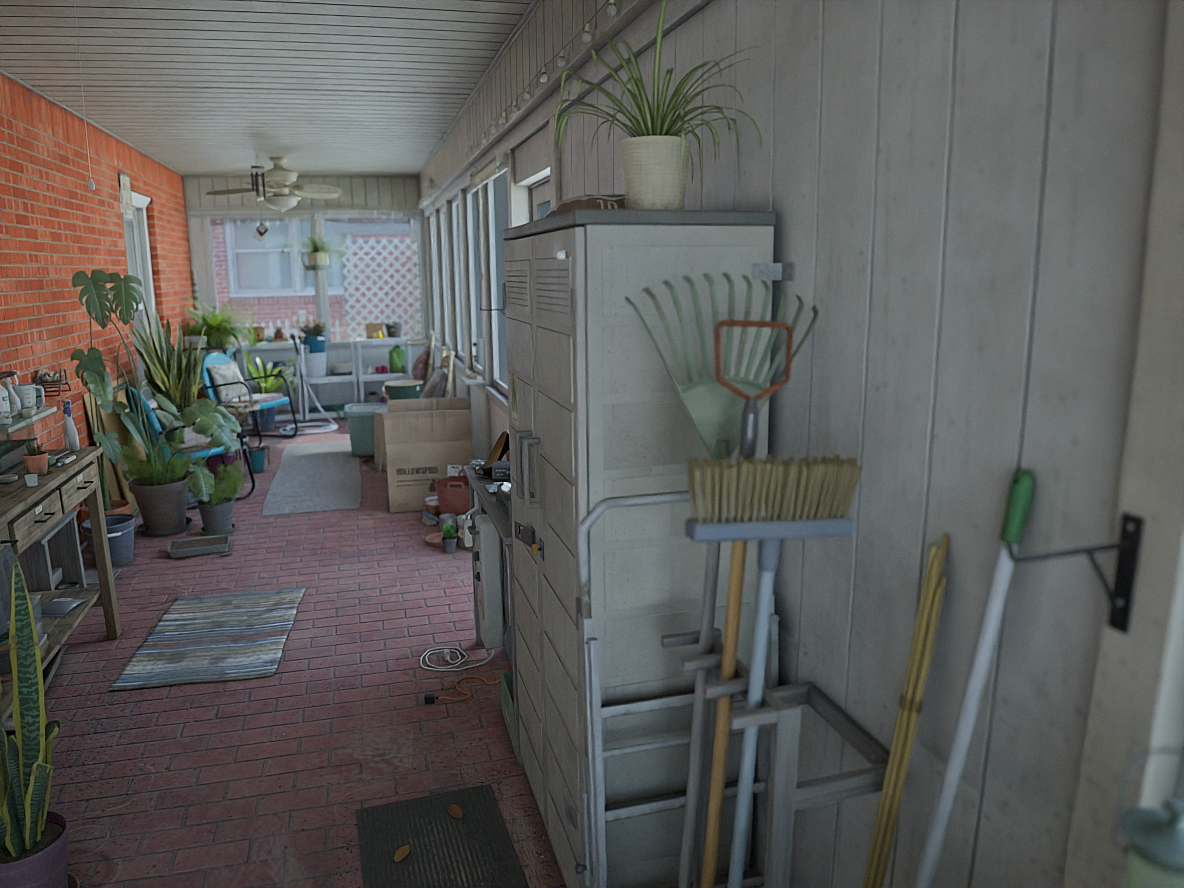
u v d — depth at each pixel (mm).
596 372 1638
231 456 6474
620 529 1715
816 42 1512
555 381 1800
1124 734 936
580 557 1675
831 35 1464
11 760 2068
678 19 2075
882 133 1346
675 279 1641
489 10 3415
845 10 1416
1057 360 1034
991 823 1196
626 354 1644
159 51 3873
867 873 1353
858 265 1441
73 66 4069
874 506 1443
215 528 5143
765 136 1728
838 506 1316
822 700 1616
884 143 1343
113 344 5884
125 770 2679
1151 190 886
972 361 1184
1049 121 1015
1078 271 992
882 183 1357
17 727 1997
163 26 3481
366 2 3271
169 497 5129
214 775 2658
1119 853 947
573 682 1837
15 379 3781
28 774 2005
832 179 1499
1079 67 963
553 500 1897
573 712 1844
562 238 1670
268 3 3240
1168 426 862
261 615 3923
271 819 2441
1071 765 1045
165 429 5704
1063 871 1064
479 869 2226
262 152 7268
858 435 1477
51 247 4730
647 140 1662
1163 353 862
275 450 7644
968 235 1172
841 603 1566
